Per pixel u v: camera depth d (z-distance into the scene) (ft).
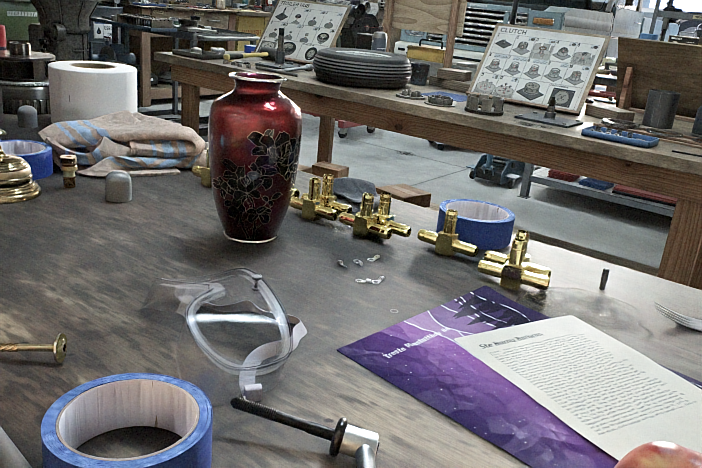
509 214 2.813
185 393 1.390
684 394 1.791
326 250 2.542
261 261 2.382
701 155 6.183
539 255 2.712
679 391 1.803
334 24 10.217
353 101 8.055
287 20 10.720
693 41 19.996
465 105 7.862
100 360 1.687
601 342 2.024
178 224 2.655
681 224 6.480
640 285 2.509
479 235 2.693
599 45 7.995
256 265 2.345
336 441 1.382
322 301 2.125
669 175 6.331
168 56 9.882
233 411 1.540
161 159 3.310
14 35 17.036
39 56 4.376
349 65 8.259
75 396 1.344
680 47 7.937
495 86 8.475
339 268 2.390
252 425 1.498
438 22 9.844
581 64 8.024
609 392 1.762
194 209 2.843
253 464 1.377
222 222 2.533
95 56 14.030
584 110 8.433
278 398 1.605
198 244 2.477
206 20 21.777
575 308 2.256
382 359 1.818
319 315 2.032
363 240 2.682
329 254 2.507
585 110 8.065
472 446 1.502
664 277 6.680
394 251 2.600
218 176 2.423
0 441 1.307
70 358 1.682
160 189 3.060
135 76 4.151
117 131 3.342
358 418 1.560
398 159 17.389
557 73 8.133
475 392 1.701
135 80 4.157
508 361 1.868
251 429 1.484
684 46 7.900
